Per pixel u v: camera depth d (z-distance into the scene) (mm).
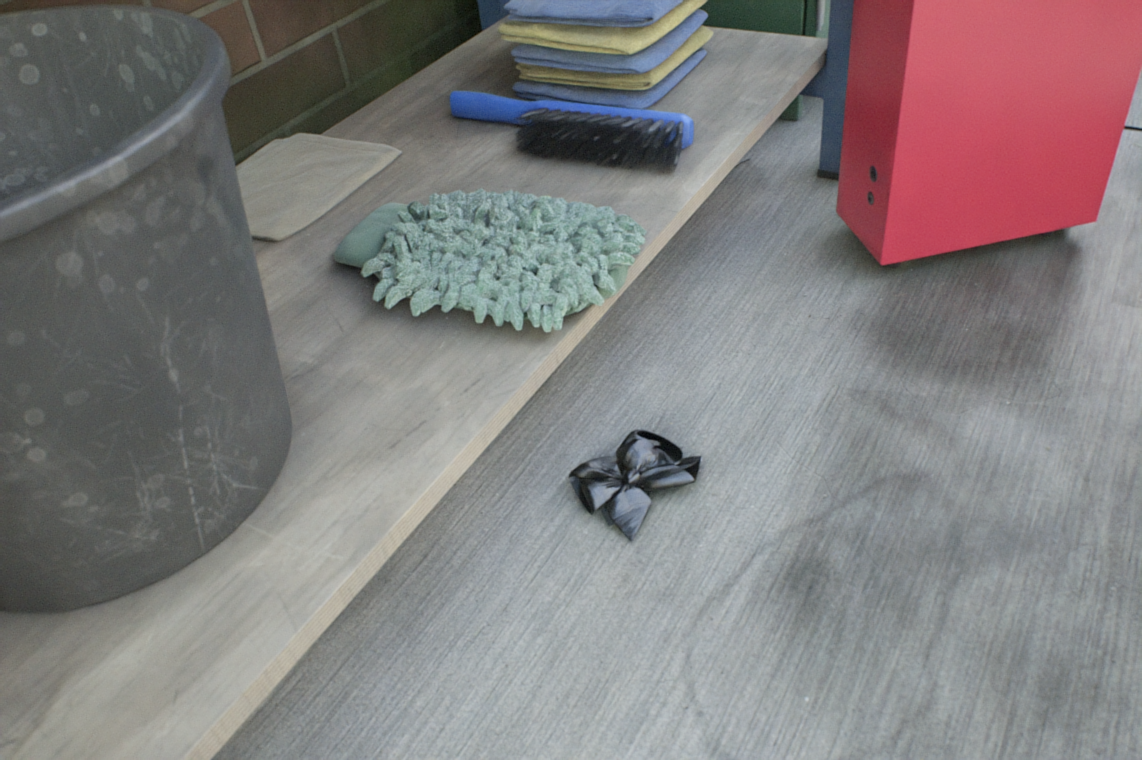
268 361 586
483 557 758
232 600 545
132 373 470
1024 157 927
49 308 420
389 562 764
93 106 616
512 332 718
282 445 619
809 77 1047
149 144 420
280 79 1056
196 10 943
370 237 797
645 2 939
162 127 427
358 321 749
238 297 531
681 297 1005
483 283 716
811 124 1283
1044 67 868
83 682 512
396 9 1185
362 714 661
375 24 1161
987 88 870
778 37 1113
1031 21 836
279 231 861
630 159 914
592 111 935
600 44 950
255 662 511
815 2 1182
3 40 592
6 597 536
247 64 1013
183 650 522
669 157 884
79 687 510
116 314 447
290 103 1078
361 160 954
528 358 691
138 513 519
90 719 494
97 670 517
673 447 820
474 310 708
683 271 1042
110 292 439
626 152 907
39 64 601
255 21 1007
